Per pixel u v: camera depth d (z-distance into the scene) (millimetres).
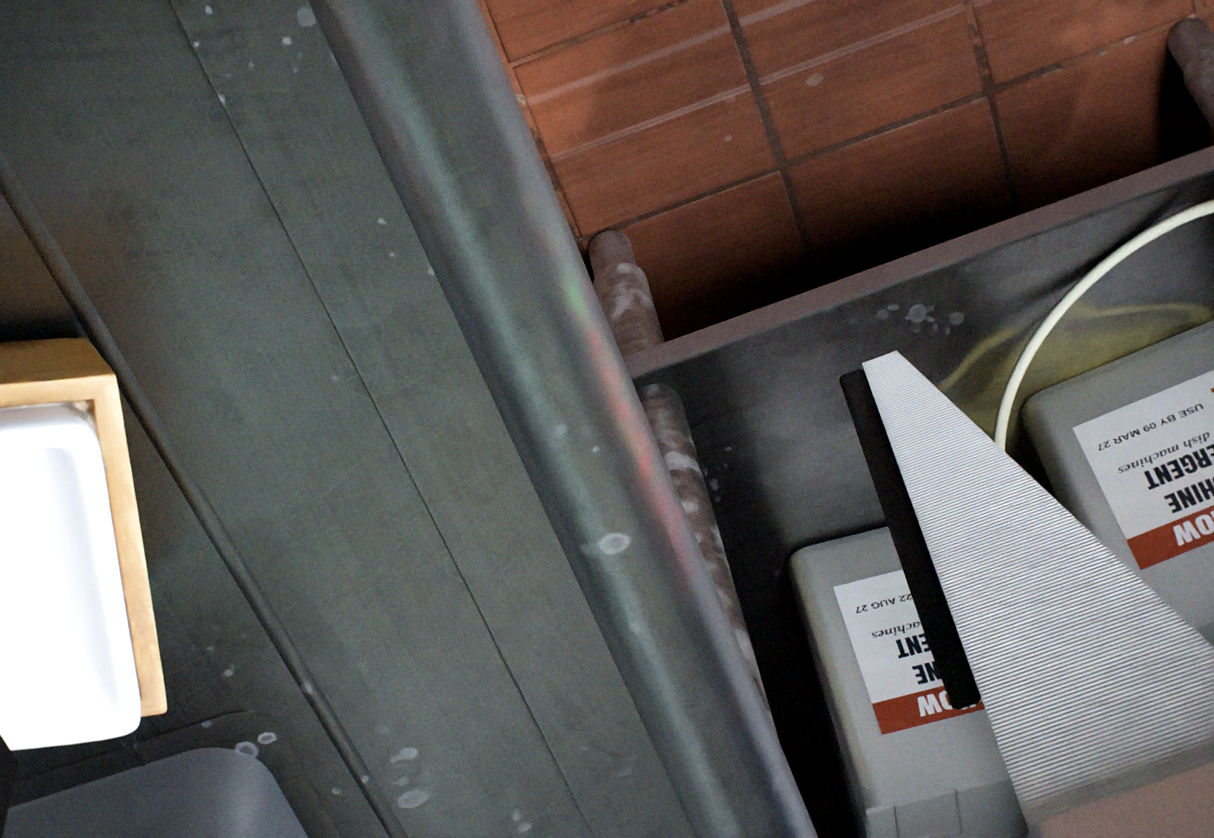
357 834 785
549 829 798
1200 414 1544
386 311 648
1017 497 148
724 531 1659
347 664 735
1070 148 1727
